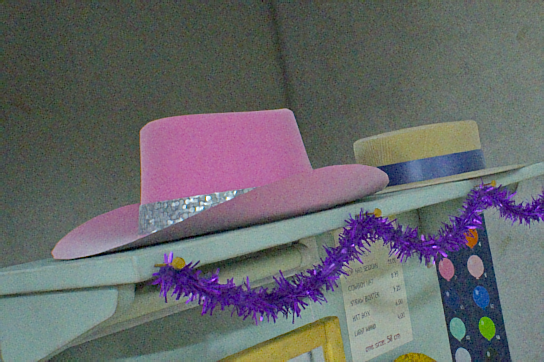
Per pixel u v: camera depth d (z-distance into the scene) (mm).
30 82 1809
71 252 678
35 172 1788
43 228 1785
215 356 893
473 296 2148
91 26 1954
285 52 2476
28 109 1796
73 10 1921
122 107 1990
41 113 1819
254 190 621
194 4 2228
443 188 878
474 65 2062
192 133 687
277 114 733
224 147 689
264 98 2401
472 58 2063
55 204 1815
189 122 689
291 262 921
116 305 592
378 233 745
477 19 2041
